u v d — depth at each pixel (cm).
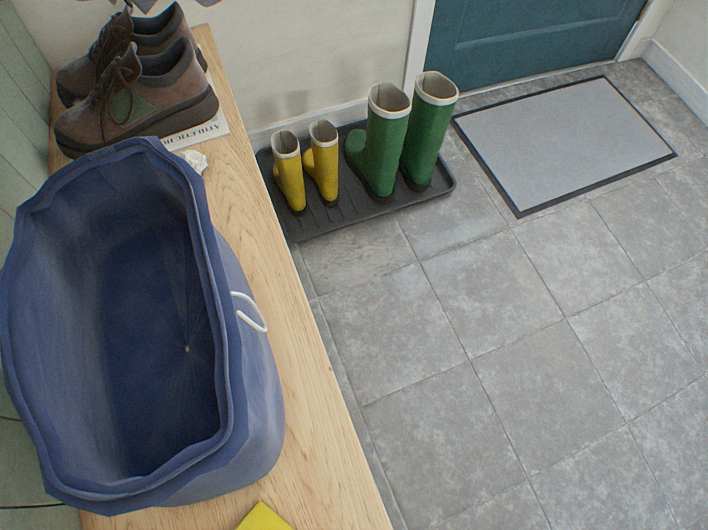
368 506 47.5
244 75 104.1
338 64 112.5
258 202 66.1
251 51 98.8
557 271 113.1
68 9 72.4
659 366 101.4
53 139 71.9
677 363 101.8
